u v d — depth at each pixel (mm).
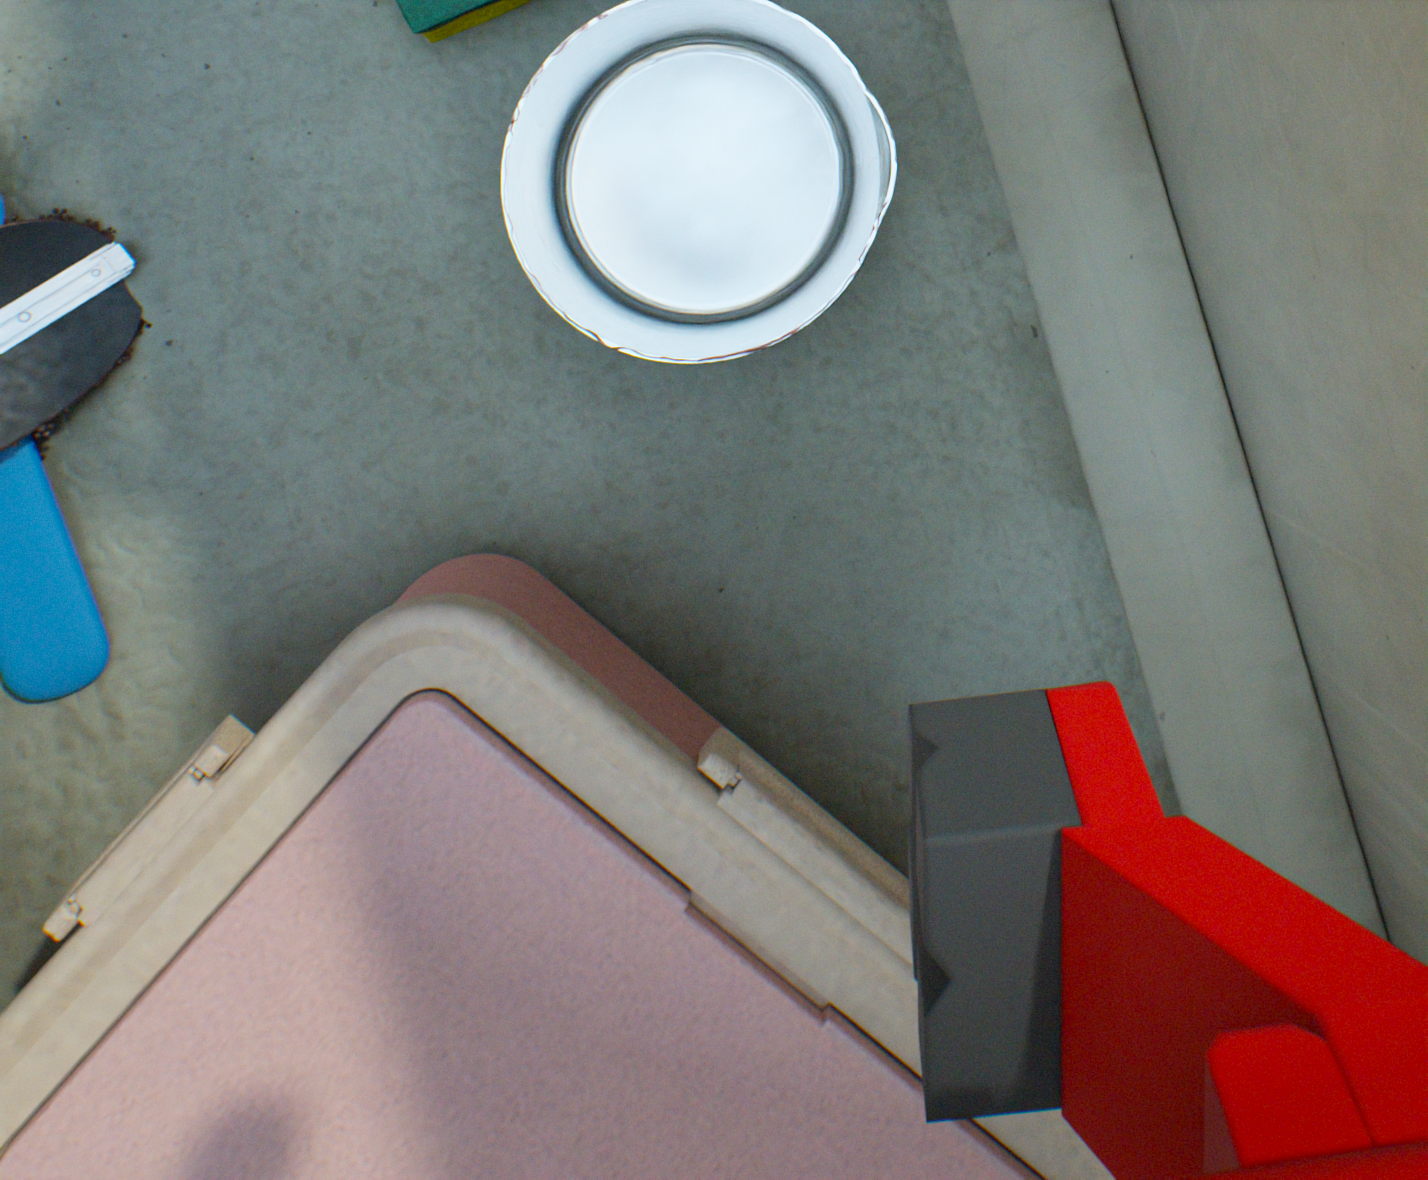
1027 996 79
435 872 282
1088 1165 307
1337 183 294
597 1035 285
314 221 354
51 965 268
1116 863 75
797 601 369
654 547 363
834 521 374
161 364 342
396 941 279
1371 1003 64
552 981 284
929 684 374
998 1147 303
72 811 326
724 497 368
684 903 292
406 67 364
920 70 395
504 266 363
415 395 354
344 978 276
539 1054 282
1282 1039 62
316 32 360
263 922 274
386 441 352
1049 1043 80
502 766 287
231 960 272
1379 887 393
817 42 295
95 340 337
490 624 292
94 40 348
